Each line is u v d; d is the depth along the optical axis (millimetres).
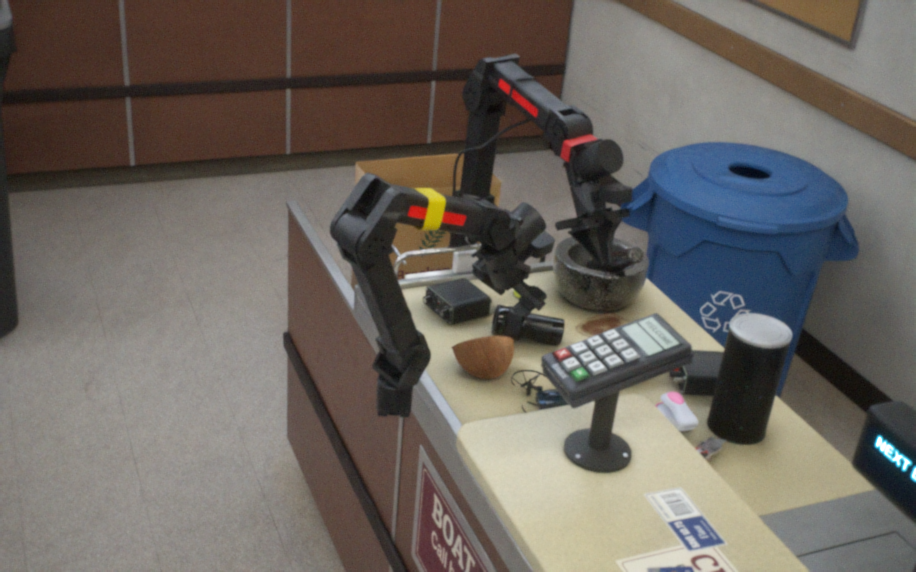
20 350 3483
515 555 1610
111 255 4077
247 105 4624
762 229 3037
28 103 4287
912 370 3341
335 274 2375
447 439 1820
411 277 2320
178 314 3748
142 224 4319
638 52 4542
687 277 3245
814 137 3619
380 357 1863
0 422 3154
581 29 4956
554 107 2052
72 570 2669
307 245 2554
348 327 2313
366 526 2371
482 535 1735
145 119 4491
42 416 3193
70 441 3103
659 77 4421
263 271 4060
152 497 2923
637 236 4571
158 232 4269
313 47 4609
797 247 3118
